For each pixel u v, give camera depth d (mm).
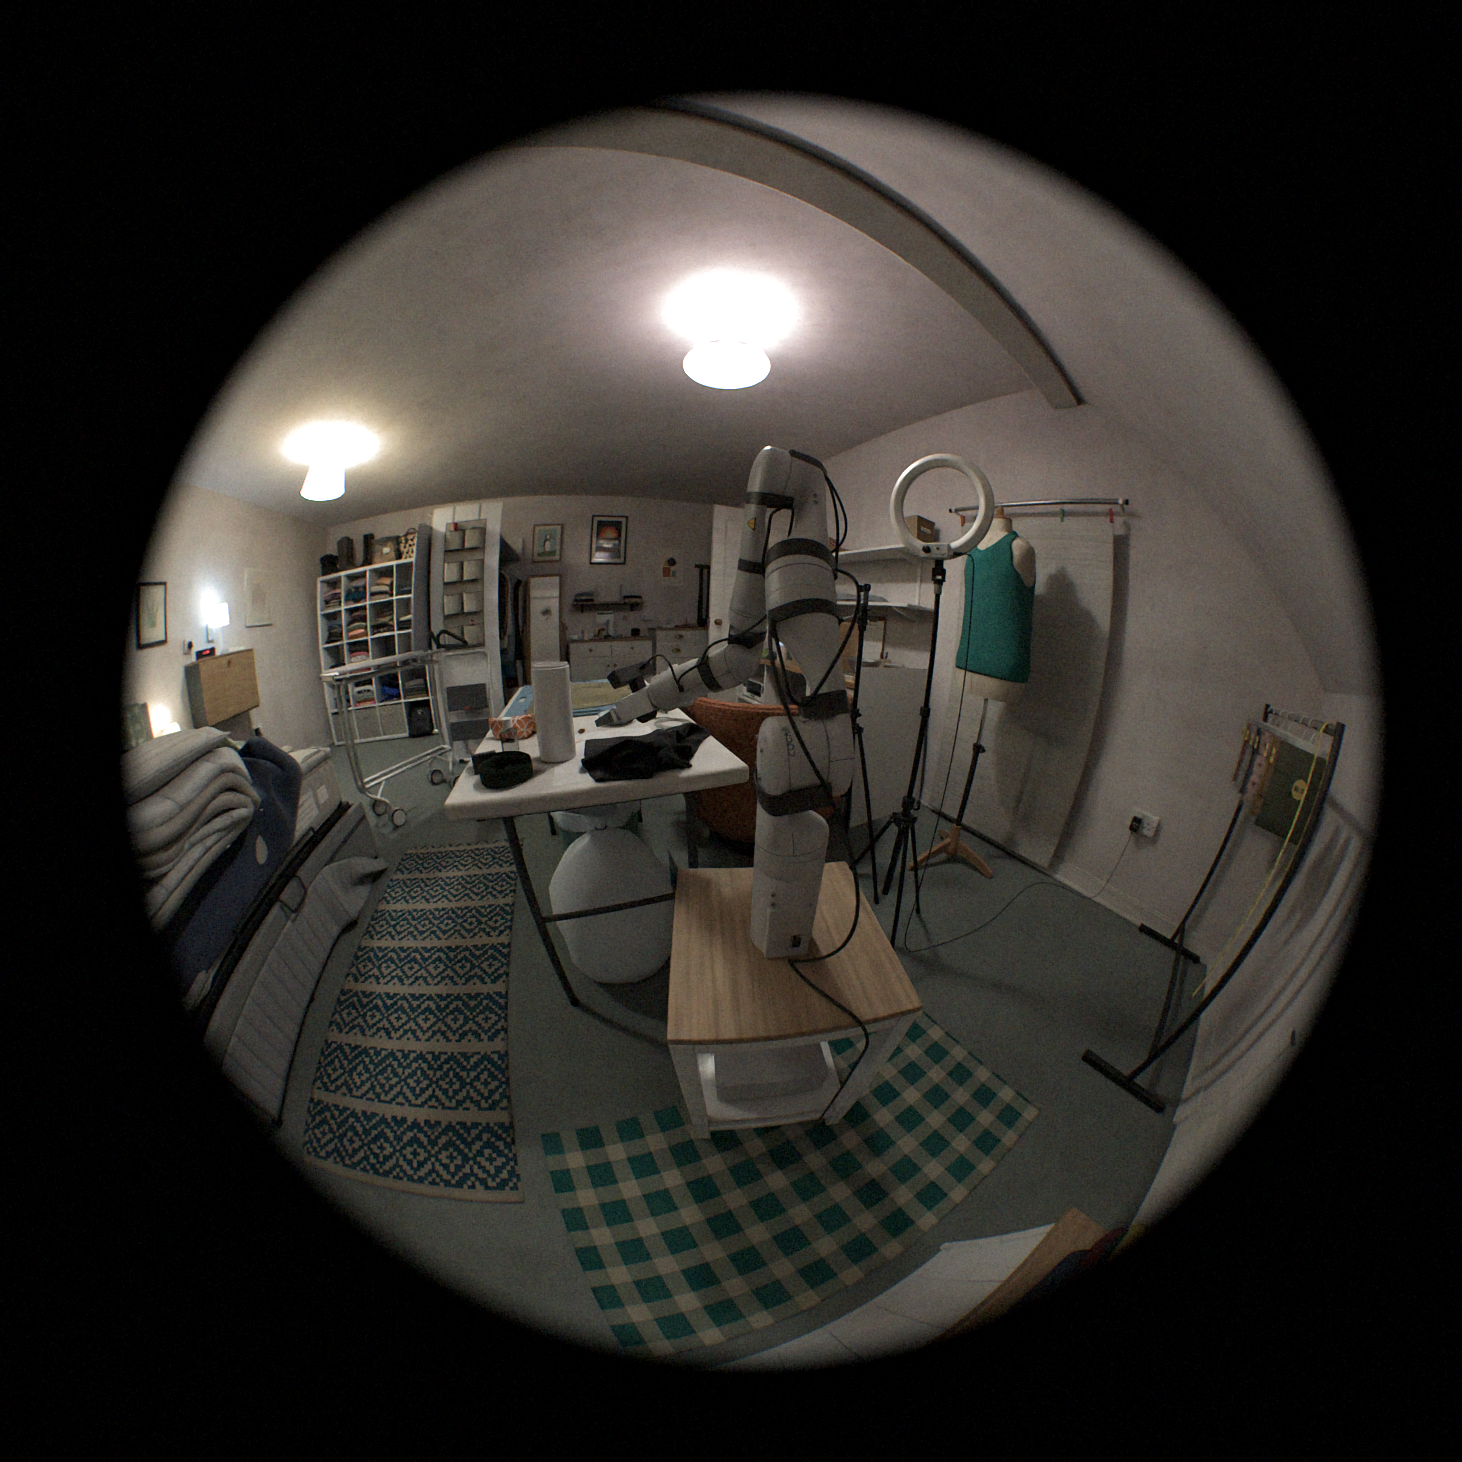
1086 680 1170
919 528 1747
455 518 1904
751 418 1962
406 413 1017
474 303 518
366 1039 419
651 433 2135
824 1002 386
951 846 1556
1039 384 841
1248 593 448
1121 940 882
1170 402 298
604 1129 485
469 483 2348
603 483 3082
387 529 2358
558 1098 533
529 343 907
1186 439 358
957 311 700
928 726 2131
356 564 2263
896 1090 610
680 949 466
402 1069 408
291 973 351
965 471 680
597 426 1917
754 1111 499
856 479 2329
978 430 1388
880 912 1300
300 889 541
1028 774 1472
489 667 2348
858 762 1877
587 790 627
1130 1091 322
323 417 584
